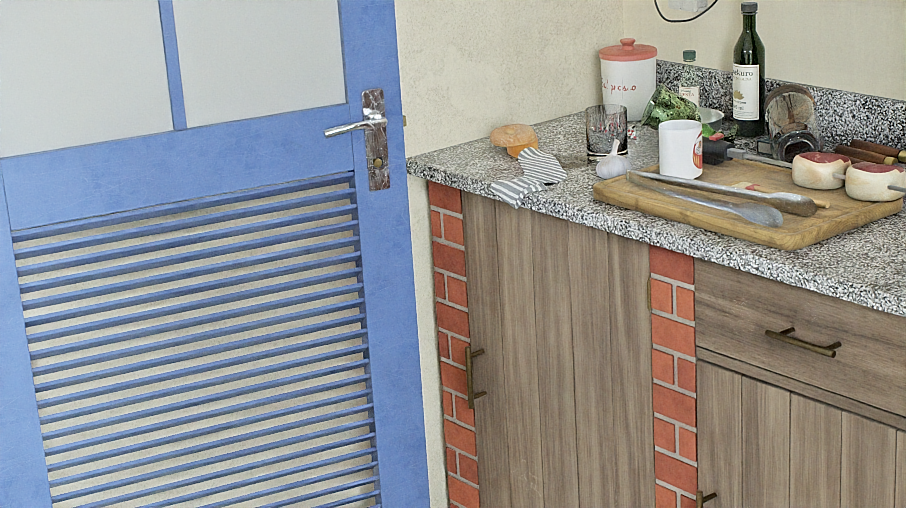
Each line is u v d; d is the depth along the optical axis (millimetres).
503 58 3345
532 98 3419
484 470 3314
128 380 2939
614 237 2830
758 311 2605
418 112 3233
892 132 3030
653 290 2783
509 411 3197
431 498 3477
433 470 3464
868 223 2661
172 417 3015
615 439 2963
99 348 2887
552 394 3076
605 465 3004
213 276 3007
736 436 2715
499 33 3324
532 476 3190
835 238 2599
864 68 3071
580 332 2966
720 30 3329
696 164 2847
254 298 3076
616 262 2842
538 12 3379
